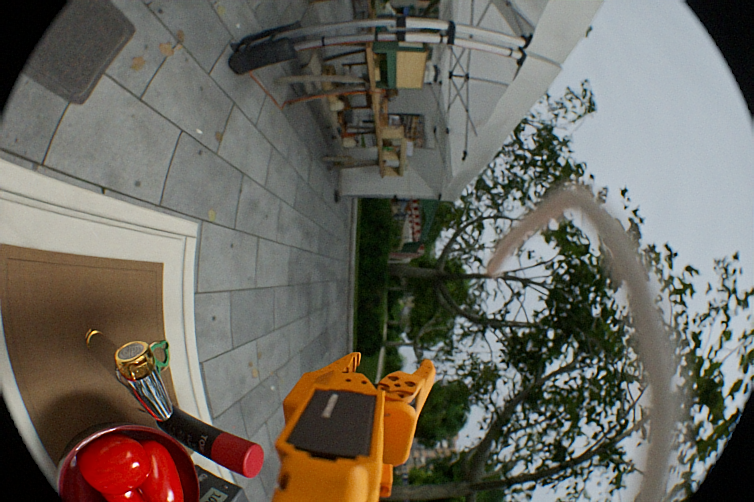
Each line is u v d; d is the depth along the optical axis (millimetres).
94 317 92
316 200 2894
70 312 64
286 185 1990
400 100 4089
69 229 67
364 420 60
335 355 4040
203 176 941
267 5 921
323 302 3335
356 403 69
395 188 3905
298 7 1350
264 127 1463
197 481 103
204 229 998
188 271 244
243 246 1384
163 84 503
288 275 2129
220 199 1111
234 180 1223
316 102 2486
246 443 150
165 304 198
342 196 3901
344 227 4764
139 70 343
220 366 1054
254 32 954
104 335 91
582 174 4352
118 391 97
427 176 3886
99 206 102
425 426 19637
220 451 130
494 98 2784
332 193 3678
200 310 956
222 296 1155
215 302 1087
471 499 2697
